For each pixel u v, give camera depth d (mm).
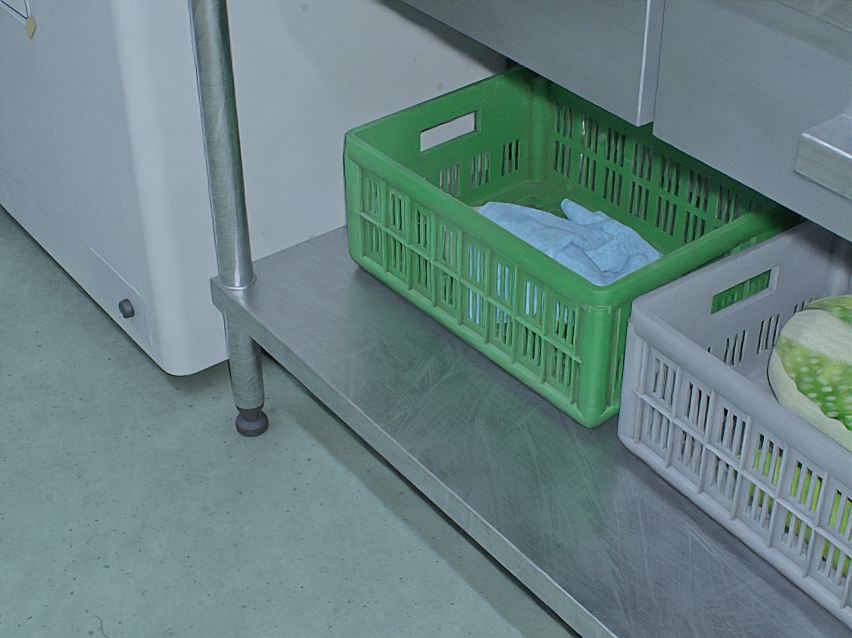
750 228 1378
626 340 1278
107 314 1913
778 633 1163
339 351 1481
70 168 1750
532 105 1678
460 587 1503
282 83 1610
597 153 1643
